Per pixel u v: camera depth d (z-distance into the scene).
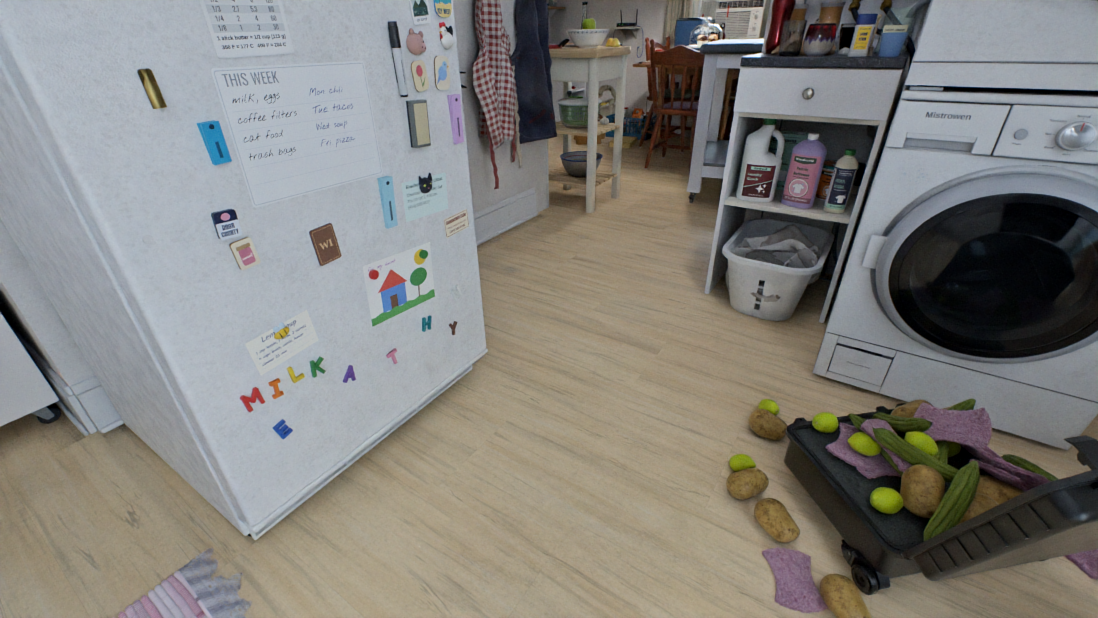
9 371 1.314
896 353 1.361
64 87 0.599
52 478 1.265
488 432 1.373
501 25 2.132
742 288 1.838
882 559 0.924
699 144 2.911
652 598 0.963
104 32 0.616
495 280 2.209
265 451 0.964
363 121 0.955
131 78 0.649
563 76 2.714
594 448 1.311
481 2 2.038
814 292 2.040
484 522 1.121
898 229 1.199
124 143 0.661
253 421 0.926
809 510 1.129
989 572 0.993
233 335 0.852
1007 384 1.243
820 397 1.468
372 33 0.924
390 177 1.026
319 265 0.957
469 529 1.106
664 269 2.267
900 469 0.984
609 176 3.076
